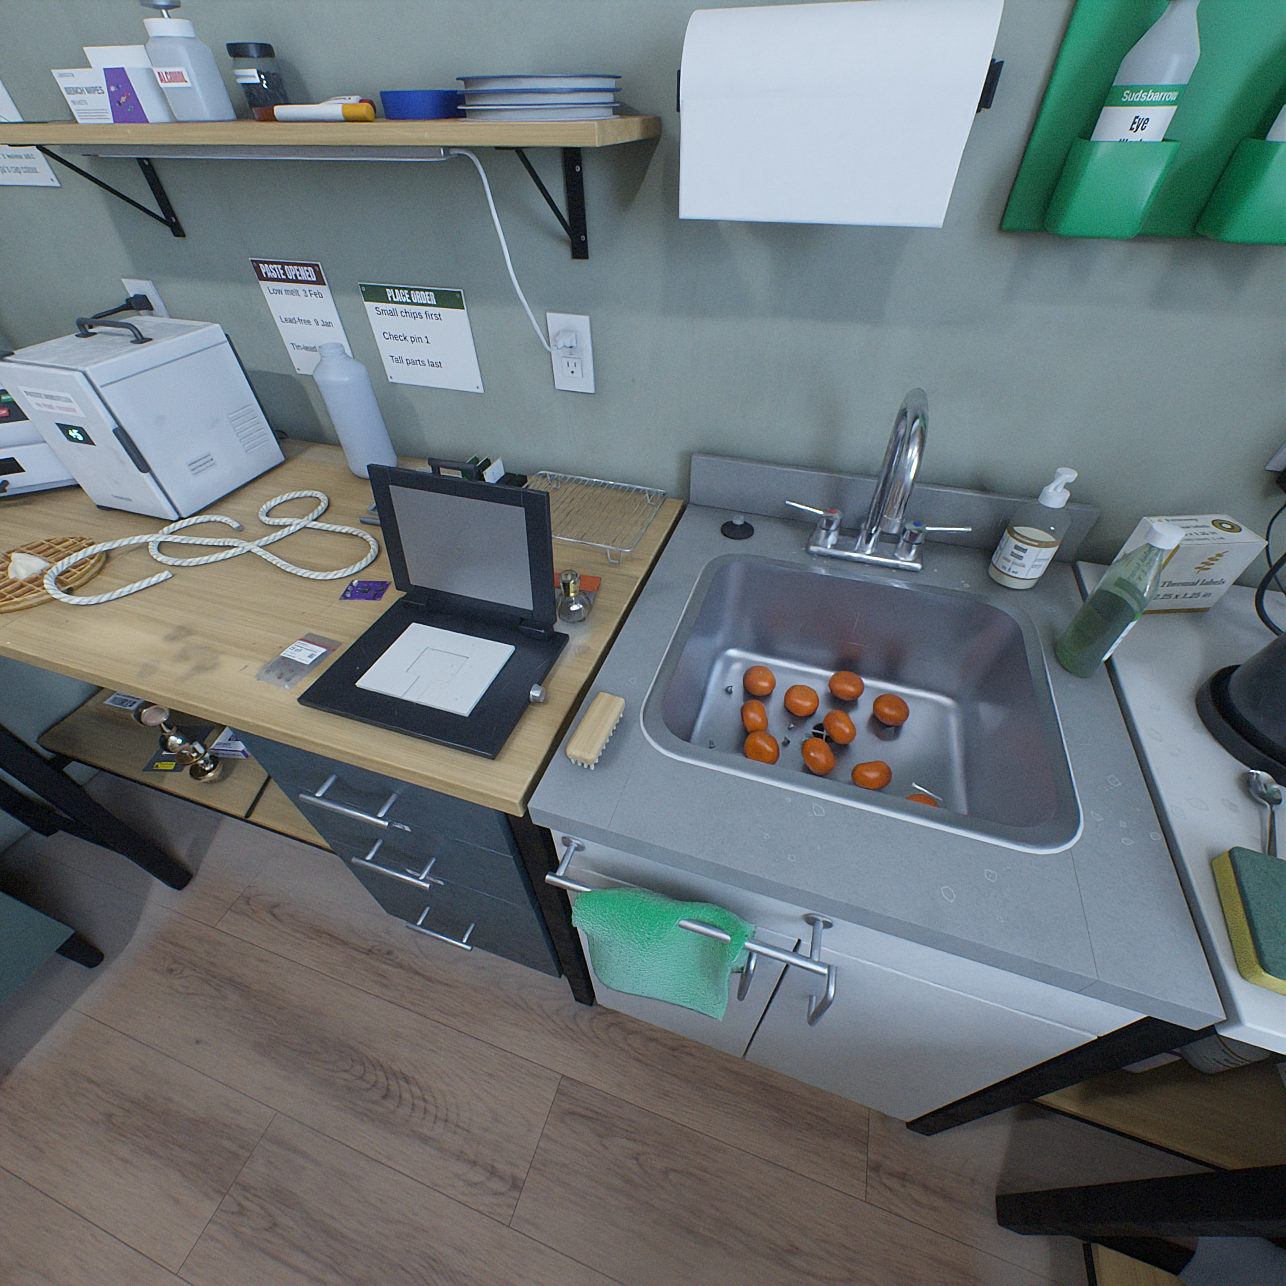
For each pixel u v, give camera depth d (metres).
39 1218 1.003
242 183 0.898
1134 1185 0.707
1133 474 0.781
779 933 0.643
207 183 0.916
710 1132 1.075
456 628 0.748
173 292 1.077
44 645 0.754
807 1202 1.006
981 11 0.489
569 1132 1.078
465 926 1.078
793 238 0.725
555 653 0.712
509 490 0.630
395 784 0.715
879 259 0.711
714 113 0.570
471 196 0.808
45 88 0.896
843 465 0.897
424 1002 1.236
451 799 0.690
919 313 0.735
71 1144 1.074
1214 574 0.728
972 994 0.590
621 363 0.900
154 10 0.778
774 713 0.891
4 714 1.442
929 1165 1.039
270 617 0.790
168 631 0.771
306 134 0.629
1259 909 0.464
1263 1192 0.552
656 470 1.007
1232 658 0.711
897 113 0.530
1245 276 0.622
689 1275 0.945
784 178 0.586
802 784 0.586
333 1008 1.230
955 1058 0.726
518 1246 0.971
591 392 0.943
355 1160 1.053
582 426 0.995
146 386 0.874
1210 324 0.656
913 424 0.585
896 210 0.575
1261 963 0.440
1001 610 0.779
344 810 0.718
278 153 0.684
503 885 0.846
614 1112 1.098
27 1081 1.144
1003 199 0.641
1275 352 0.655
